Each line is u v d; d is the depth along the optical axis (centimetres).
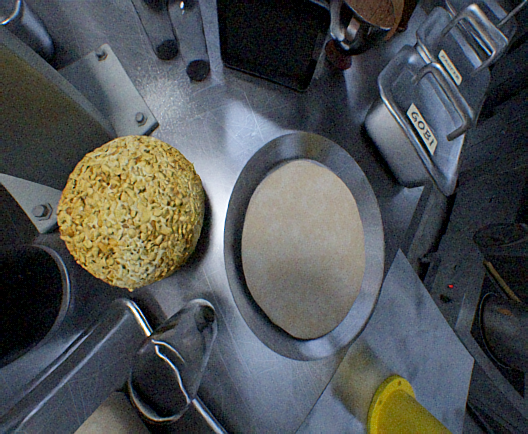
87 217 7.5
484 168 113.2
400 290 26.4
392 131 18.9
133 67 18.3
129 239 8.5
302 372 16.8
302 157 20.4
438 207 141.0
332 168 20.8
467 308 73.9
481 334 73.0
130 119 16.4
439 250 111.5
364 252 18.7
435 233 134.9
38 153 10.3
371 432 20.7
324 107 22.8
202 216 14.0
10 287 10.3
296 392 16.3
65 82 10.7
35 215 12.7
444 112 19.6
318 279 17.1
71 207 7.5
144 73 18.5
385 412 20.6
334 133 22.3
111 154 8.6
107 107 16.1
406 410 19.0
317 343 16.3
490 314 72.5
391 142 19.9
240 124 19.8
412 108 17.3
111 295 14.3
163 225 9.7
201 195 13.6
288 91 22.0
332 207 18.6
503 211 89.7
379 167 23.1
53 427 11.8
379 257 18.6
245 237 16.4
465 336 70.7
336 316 17.0
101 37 18.1
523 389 72.0
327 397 21.4
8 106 8.5
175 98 18.8
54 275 12.5
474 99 21.7
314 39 16.7
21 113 8.9
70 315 13.2
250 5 15.0
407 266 27.4
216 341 15.7
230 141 19.2
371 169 22.7
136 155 9.3
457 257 92.7
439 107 19.5
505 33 27.3
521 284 77.5
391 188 23.0
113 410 10.2
